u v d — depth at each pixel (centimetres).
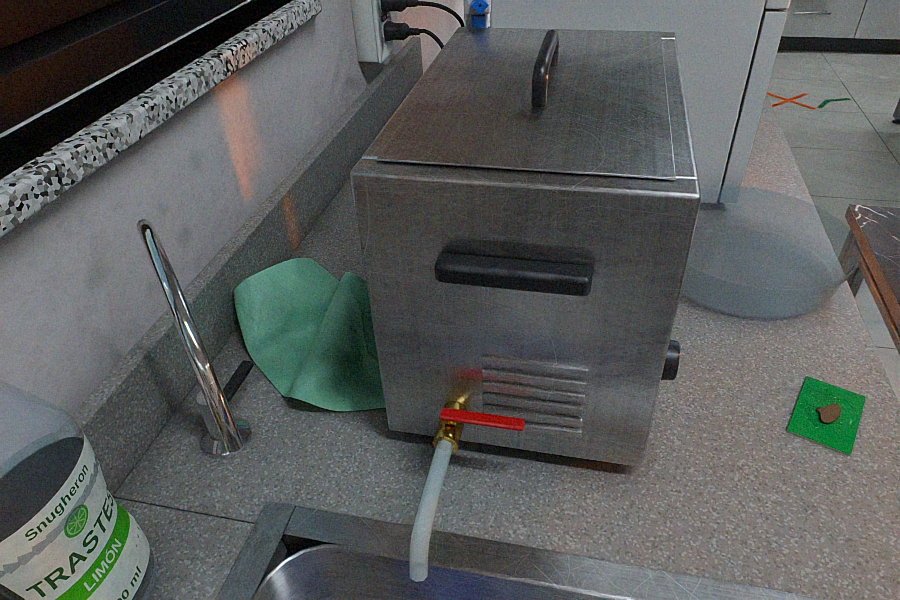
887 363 180.8
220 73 58.5
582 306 38.2
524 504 45.6
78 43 51.5
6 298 41.2
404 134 39.1
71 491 33.4
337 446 50.4
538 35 54.1
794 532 43.1
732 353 56.9
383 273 40.0
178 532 44.9
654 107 40.9
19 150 43.4
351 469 48.6
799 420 50.5
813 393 52.6
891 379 175.9
